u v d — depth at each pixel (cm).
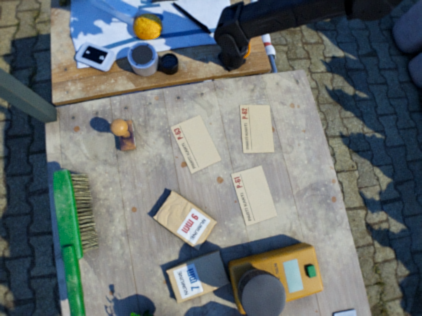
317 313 43.1
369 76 149.4
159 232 43.8
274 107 50.8
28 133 124.1
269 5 38.2
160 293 41.7
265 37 68.0
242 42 45.7
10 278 109.1
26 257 111.8
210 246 44.1
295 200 47.1
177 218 43.2
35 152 122.6
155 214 44.4
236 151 48.1
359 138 139.7
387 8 29.2
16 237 113.0
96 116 47.2
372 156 138.3
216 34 45.6
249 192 46.6
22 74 130.4
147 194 45.0
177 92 49.7
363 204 131.6
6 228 113.6
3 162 119.7
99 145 46.1
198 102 49.6
